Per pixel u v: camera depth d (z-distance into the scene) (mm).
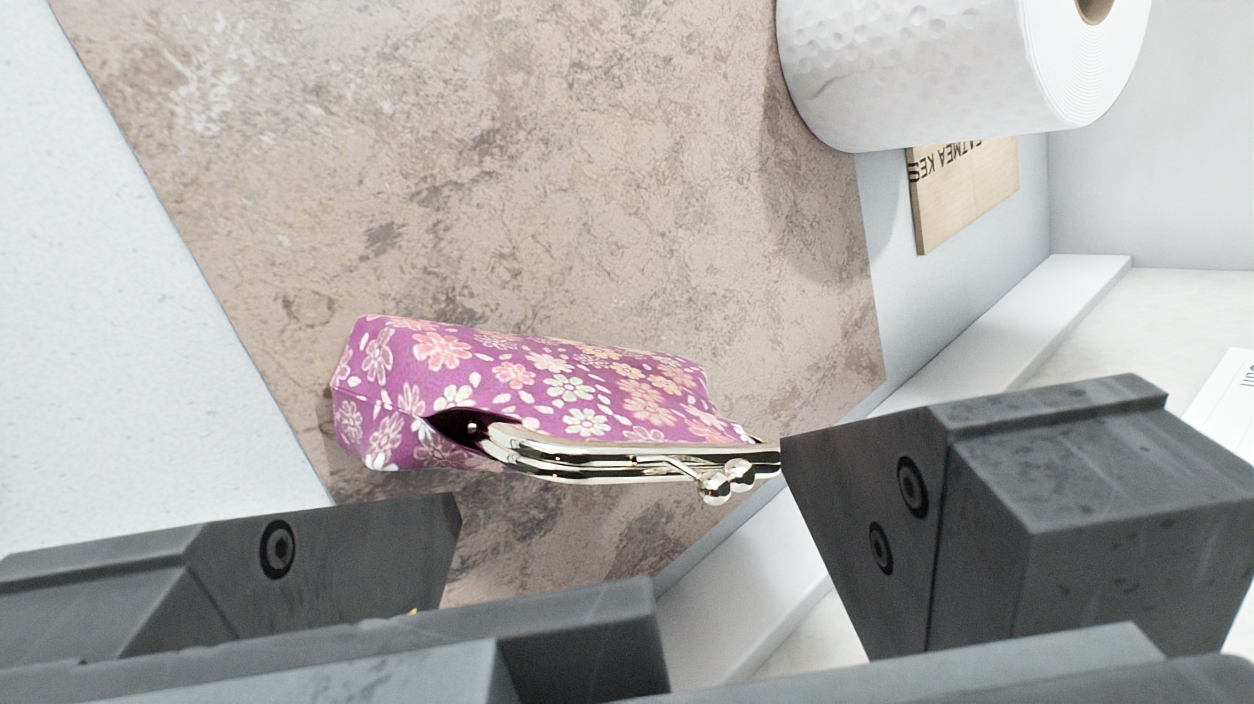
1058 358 360
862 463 98
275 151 159
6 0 128
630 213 228
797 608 243
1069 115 214
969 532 67
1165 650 65
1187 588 61
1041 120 216
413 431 145
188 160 148
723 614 247
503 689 50
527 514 219
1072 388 71
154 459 153
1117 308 391
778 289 284
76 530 146
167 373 153
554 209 209
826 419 321
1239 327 338
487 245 197
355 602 103
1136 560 59
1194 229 400
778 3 255
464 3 182
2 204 132
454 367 150
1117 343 357
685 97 237
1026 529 57
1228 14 346
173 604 67
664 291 243
